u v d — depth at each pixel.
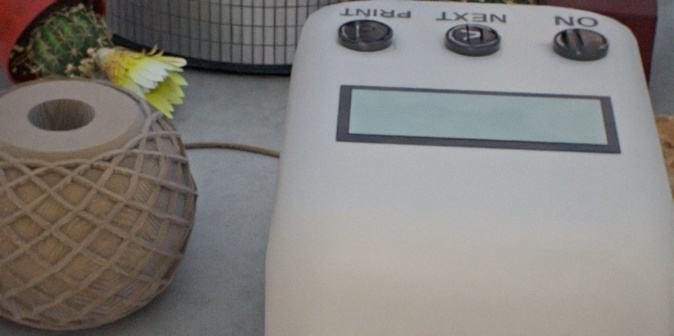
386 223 0.505
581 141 0.539
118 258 0.611
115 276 0.616
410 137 0.539
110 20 0.821
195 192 0.647
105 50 0.768
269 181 0.733
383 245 0.504
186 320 0.647
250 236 0.696
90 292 0.617
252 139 0.762
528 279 0.507
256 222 0.705
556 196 0.513
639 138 0.547
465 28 0.599
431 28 0.606
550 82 0.574
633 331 0.514
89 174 0.605
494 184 0.518
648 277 0.508
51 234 0.603
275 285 0.520
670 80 0.821
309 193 0.516
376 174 0.521
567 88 0.571
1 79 0.802
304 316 0.516
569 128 0.546
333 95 0.562
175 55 0.808
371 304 0.512
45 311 0.621
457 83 0.572
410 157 0.530
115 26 0.820
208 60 0.803
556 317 0.512
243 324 0.646
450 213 0.506
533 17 0.615
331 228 0.506
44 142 0.611
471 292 0.509
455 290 0.509
